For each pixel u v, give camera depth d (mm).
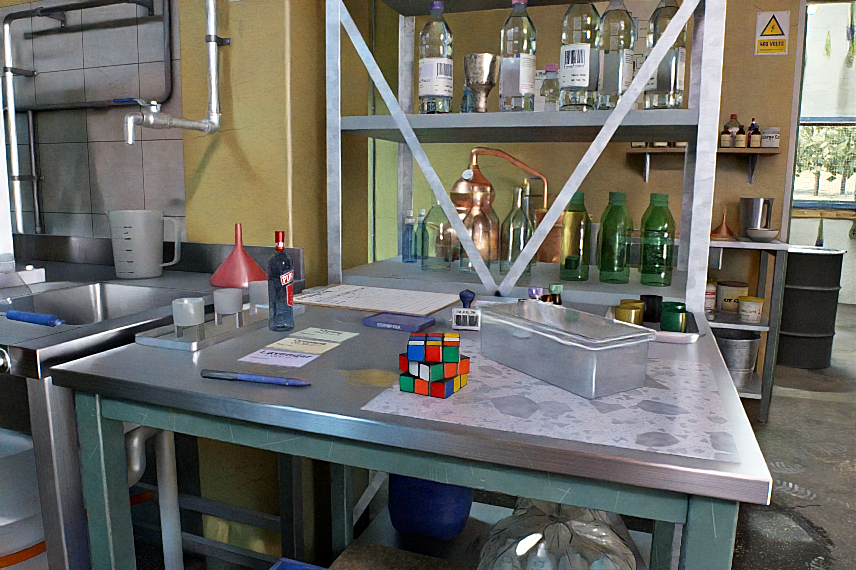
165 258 1446
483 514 1813
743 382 2971
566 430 573
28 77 1713
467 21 3524
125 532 796
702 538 519
